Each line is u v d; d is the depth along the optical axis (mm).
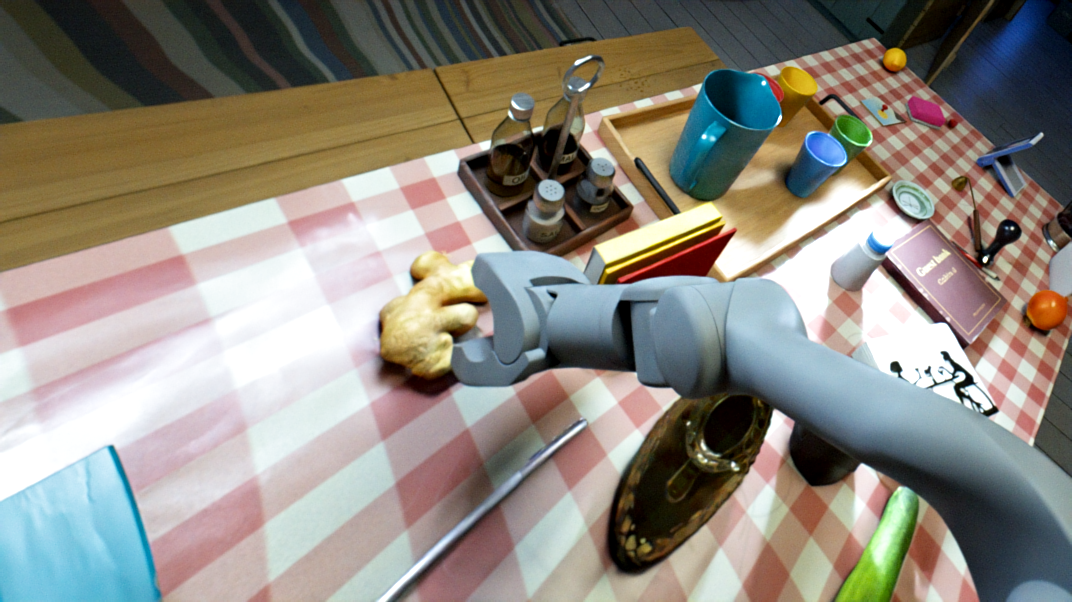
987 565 162
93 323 402
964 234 1107
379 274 462
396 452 395
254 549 359
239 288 426
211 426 382
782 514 489
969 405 691
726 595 425
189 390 389
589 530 410
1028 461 166
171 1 1233
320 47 1282
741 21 2781
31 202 641
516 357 338
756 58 2595
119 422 378
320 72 1230
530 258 419
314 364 410
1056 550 148
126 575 344
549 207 549
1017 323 958
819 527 496
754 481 501
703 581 423
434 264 471
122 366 391
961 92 3606
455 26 1601
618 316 330
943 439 173
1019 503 156
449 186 560
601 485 432
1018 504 156
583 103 1180
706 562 432
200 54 1165
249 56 1196
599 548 406
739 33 2681
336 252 460
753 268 727
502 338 349
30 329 397
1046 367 892
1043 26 6389
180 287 420
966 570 537
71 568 344
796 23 3097
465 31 1614
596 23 2100
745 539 457
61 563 344
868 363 691
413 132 850
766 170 933
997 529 159
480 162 598
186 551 356
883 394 195
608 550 408
